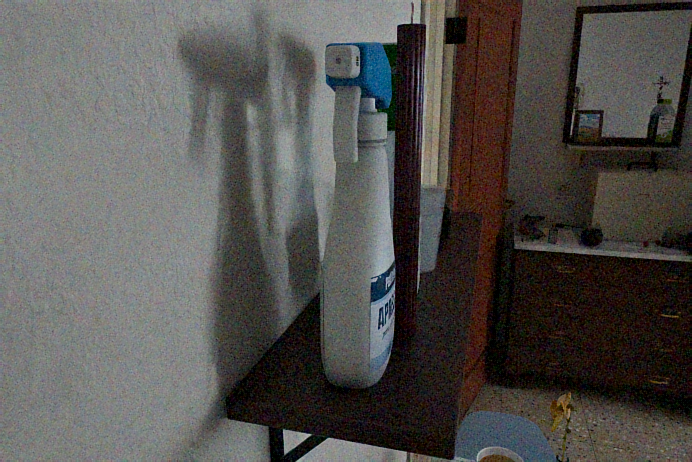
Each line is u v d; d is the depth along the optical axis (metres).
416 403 0.354
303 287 0.509
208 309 0.336
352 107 0.317
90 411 0.240
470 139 2.100
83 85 0.222
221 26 0.327
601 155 2.769
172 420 0.305
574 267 2.510
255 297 0.404
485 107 2.198
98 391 0.244
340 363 0.364
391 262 0.376
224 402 0.366
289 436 0.500
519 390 2.813
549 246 2.508
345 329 0.355
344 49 0.297
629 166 2.575
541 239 2.621
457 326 0.468
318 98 0.513
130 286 0.260
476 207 2.269
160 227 0.281
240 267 0.376
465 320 0.480
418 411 0.345
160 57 0.271
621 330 2.527
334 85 0.320
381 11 0.748
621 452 2.331
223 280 0.352
